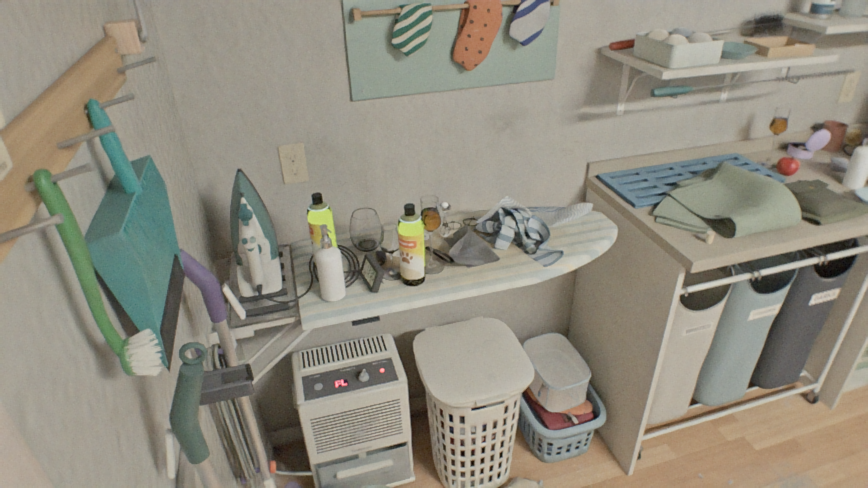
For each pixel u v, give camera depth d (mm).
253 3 1329
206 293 1001
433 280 1411
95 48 774
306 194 1613
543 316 2138
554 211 1699
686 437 2054
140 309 690
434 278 1418
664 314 1571
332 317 1312
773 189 1543
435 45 1494
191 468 885
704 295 1869
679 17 1670
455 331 1818
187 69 1359
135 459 687
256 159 1520
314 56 1430
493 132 1686
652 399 1916
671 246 1488
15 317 466
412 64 1502
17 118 516
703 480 1898
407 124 1595
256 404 1908
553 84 1663
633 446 1856
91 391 594
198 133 1442
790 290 1878
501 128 1687
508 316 2085
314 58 1433
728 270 1745
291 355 1887
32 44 589
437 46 1497
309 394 1621
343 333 1903
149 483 720
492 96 1627
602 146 1825
